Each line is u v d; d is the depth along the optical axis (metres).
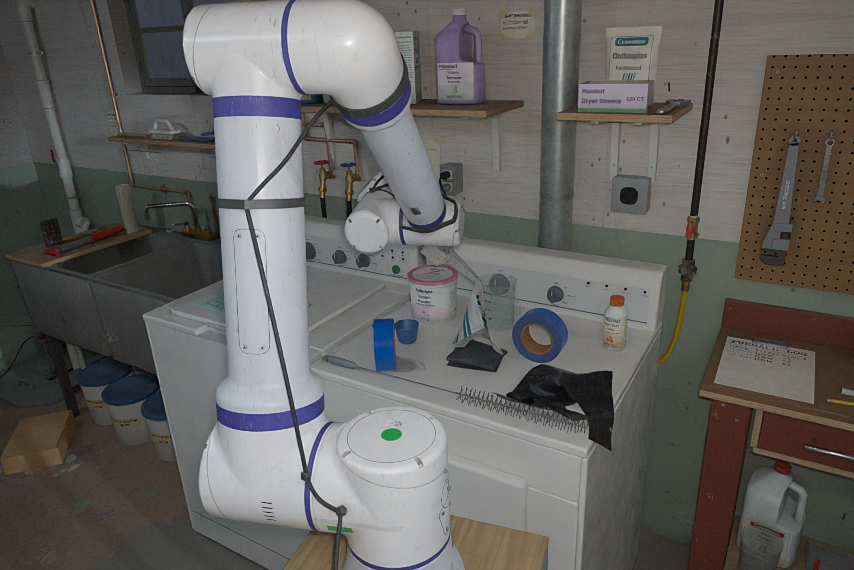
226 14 0.799
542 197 1.927
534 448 1.332
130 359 2.558
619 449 1.545
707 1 1.614
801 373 1.591
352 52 0.772
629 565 1.995
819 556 1.858
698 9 1.630
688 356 1.960
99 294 2.494
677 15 1.660
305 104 2.133
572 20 1.718
